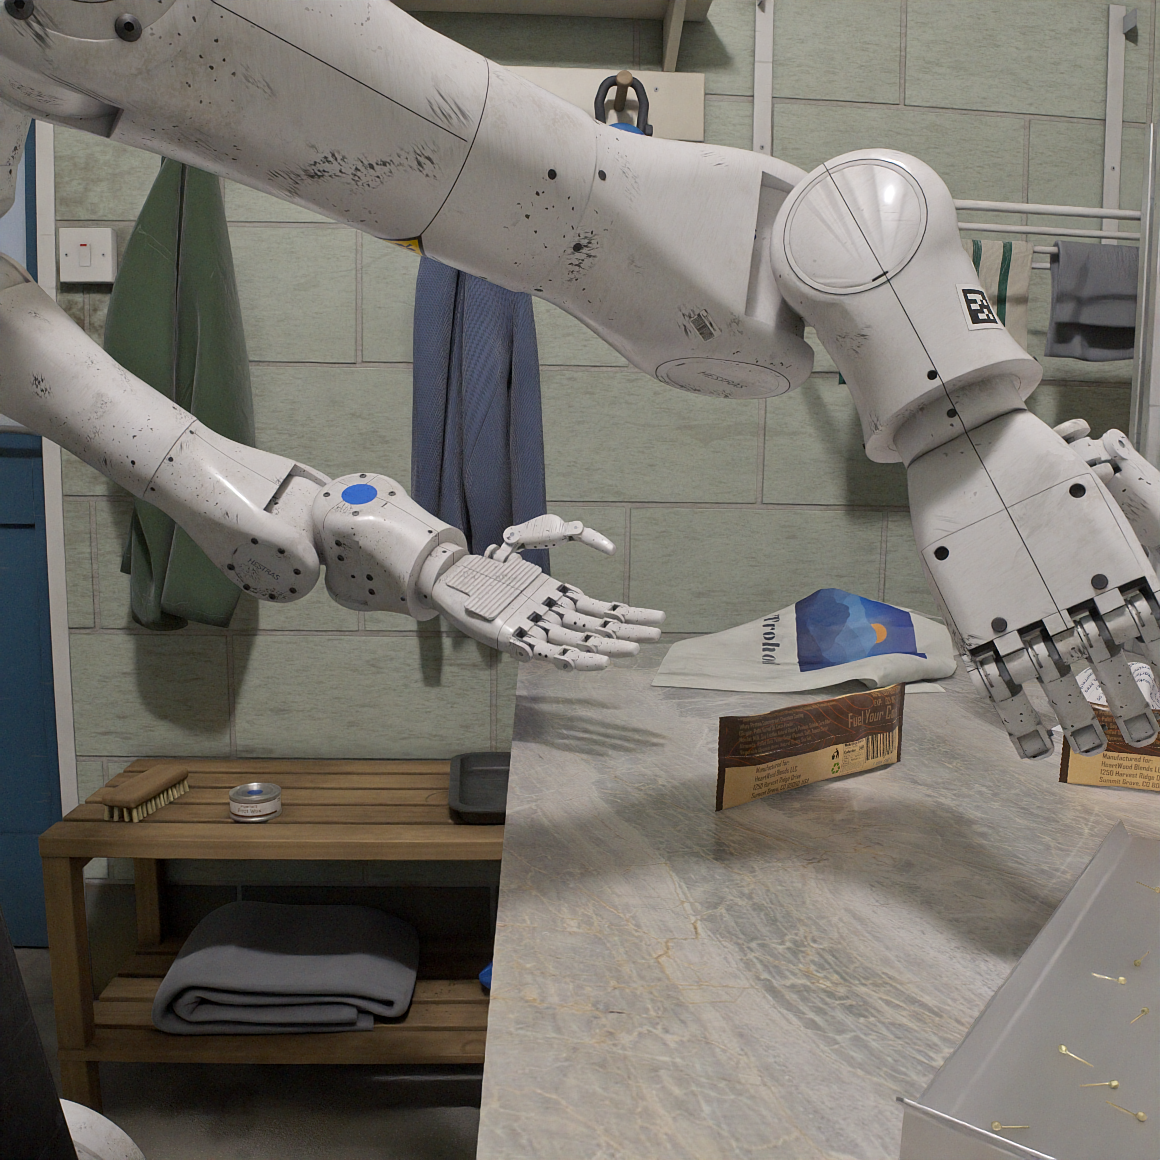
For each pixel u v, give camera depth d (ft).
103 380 2.406
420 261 4.724
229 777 5.107
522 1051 1.162
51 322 2.379
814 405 5.371
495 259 1.263
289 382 5.206
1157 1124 1.012
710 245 1.344
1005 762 2.336
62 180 5.011
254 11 0.984
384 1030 4.682
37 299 2.407
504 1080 1.105
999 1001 1.159
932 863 1.735
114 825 4.392
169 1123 4.530
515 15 5.037
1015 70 5.206
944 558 1.283
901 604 5.535
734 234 1.362
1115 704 1.240
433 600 2.464
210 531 2.508
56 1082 4.791
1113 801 2.059
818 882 1.654
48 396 2.352
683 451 5.365
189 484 2.468
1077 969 1.349
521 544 2.575
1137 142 5.288
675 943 1.437
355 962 4.785
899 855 1.771
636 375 5.300
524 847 1.792
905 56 5.174
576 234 1.255
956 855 1.771
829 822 1.936
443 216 1.189
